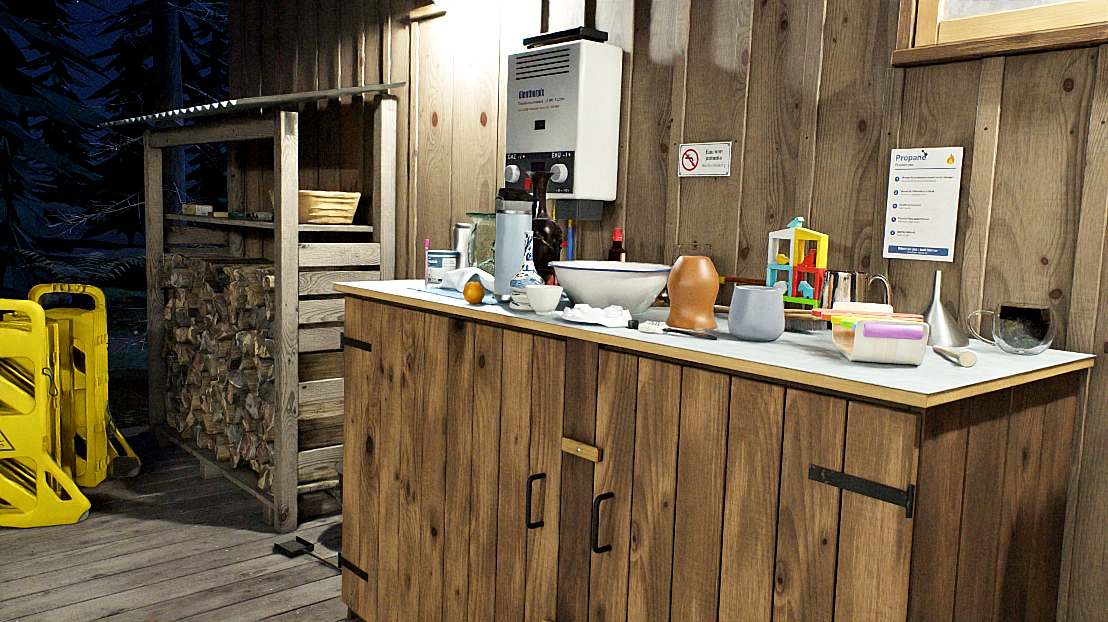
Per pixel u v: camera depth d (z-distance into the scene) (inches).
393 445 85.60
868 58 70.25
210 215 151.12
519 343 69.64
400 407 84.32
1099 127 58.04
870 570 47.33
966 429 48.89
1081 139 59.15
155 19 194.63
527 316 68.76
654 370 58.61
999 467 52.43
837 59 72.30
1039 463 56.72
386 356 85.83
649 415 59.16
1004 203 62.96
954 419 47.76
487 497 73.98
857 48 70.93
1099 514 59.44
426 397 80.60
